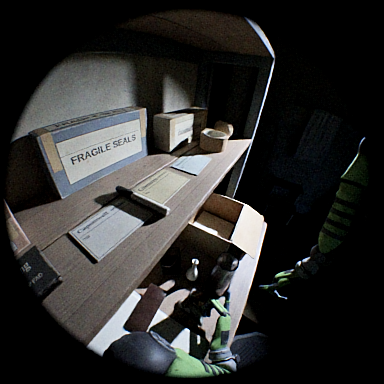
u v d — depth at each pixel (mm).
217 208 885
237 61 556
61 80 262
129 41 323
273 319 1198
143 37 347
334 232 436
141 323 460
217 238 626
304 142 1612
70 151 279
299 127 1792
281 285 542
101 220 267
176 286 600
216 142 511
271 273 1537
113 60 336
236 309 547
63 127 254
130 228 260
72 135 271
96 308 166
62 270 194
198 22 243
